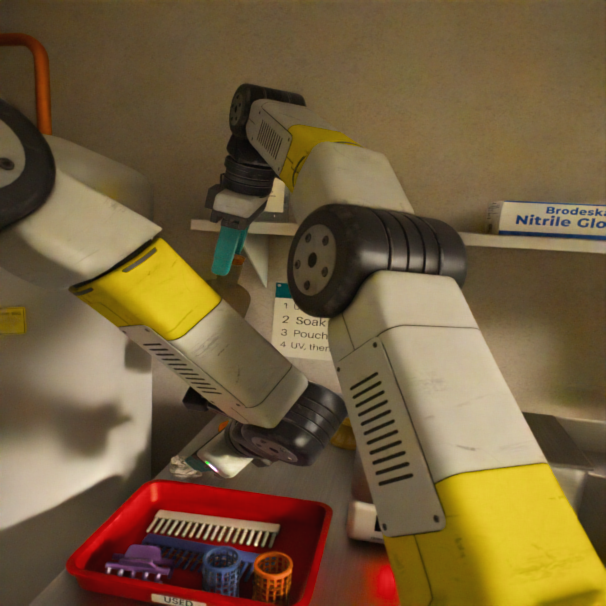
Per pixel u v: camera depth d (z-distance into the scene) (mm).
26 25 1011
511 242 745
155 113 1006
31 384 676
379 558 647
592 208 751
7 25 1018
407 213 385
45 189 289
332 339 345
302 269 372
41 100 798
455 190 938
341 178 380
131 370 815
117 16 975
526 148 901
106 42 991
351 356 321
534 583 222
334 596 578
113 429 795
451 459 250
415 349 288
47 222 297
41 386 685
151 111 1006
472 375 293
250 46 944
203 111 988
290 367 424
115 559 586
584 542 247
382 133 938
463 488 241
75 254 306
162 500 742
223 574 535
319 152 400
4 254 317
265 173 627
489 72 883
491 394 289
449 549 233
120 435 812
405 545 261
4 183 271
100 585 555
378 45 905
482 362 303
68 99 1031
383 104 926
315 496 784
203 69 969
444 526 237
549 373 985
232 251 695
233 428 495
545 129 888
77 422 734
